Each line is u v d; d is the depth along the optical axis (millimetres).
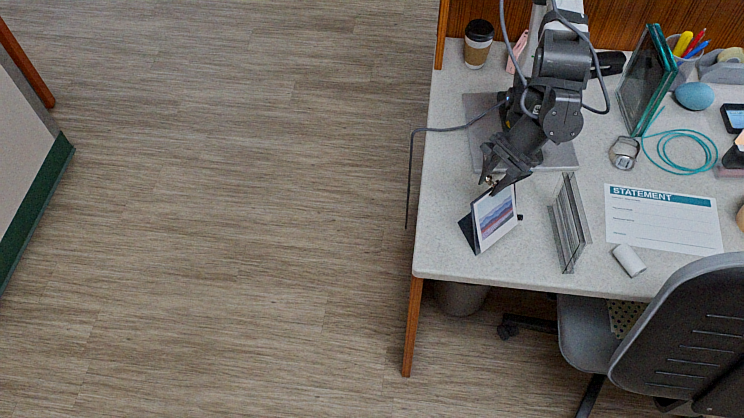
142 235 2017
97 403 1711
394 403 1699
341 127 2266
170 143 2235
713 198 1180
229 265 1949
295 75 2421
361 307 1862
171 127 2278
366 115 2298
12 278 1934
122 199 2099
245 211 2064
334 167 2163
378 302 1870
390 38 2534
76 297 1894
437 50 1336
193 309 1866
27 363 1779
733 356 947
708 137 1261
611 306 1347
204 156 2199
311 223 2033
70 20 2626
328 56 2479
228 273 1933
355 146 2215
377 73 2421
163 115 2312
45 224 2046
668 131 1272
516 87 1129
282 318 1846
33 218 2038
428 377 1739
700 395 1070
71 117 2313
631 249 1087
